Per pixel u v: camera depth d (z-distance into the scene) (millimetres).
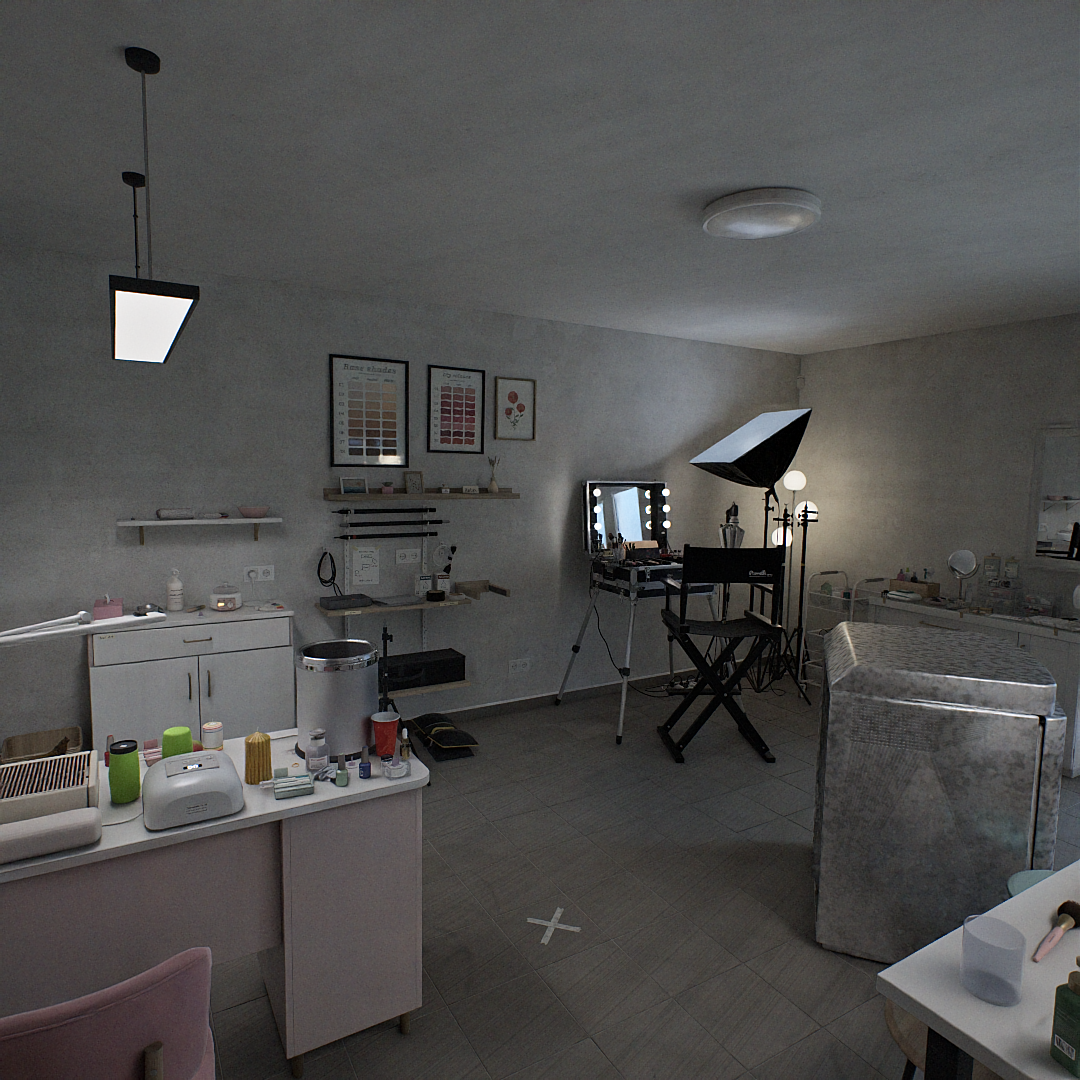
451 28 1501
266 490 3694
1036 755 2080
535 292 3765
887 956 2255
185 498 3504
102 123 1950
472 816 3204
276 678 3447
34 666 3251
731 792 3484
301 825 1740
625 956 2302
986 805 2121
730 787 3538
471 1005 2083
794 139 1979
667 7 1421
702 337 4975
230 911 1700
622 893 2643
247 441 3625
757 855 2918
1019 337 4293
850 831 2262
